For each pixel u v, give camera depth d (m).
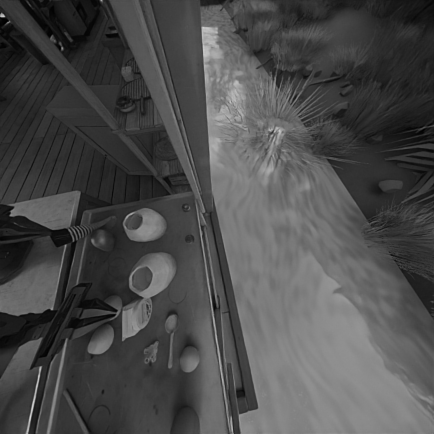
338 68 2.239
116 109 0.584
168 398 0.293
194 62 0.221
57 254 0.395
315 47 2.571
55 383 0.304
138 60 0.112
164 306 0.360
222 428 0.274
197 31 0.190
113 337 0.333
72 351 0.330
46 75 2.496
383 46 1.973
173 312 0.354
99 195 1.421
